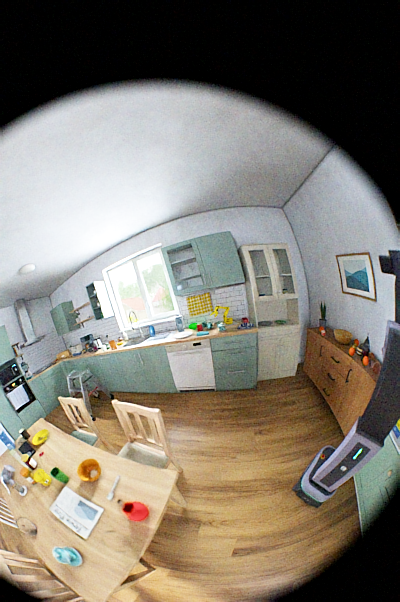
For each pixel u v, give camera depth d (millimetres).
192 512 624
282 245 999
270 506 391
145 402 2258
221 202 1138
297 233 917
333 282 660
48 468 534
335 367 675
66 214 823
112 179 571
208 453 1149
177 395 2213
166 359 2006
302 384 1368
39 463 559
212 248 1428
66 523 206
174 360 1969
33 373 2623
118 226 1499
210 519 516
